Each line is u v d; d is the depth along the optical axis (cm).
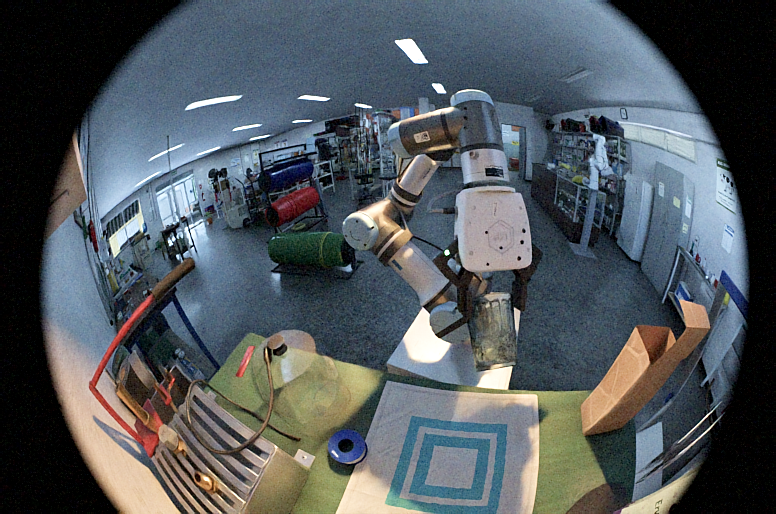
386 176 353.4
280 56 164.3
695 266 60.8
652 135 101.4
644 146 142.0
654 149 113.5
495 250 27.2
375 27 140.0
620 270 213.6
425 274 43.7
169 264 374.3
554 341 147.2
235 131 540.0
